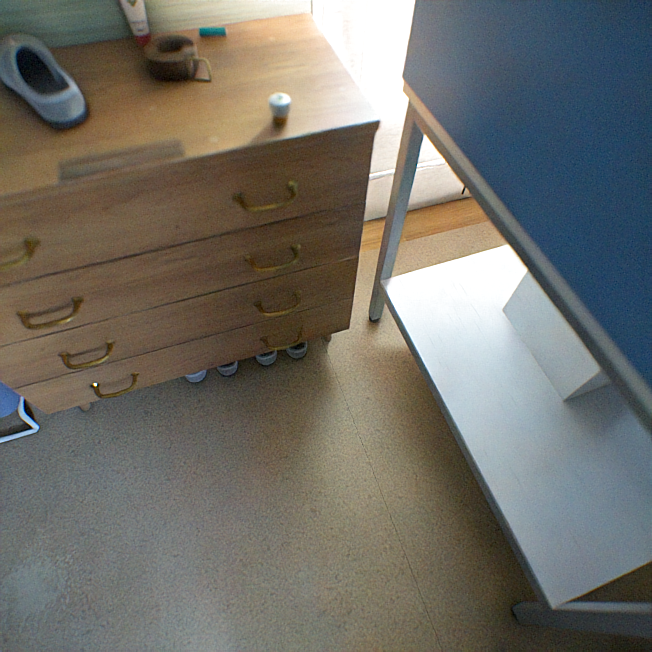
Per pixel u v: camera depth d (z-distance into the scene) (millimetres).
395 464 1217
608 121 445
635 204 443
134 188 675
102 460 1205
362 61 1161
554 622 862
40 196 624
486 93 603
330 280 1043
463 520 1146
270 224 833
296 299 1028
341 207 860
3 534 1105
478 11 573
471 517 1150
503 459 1000
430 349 1145
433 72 705
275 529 1125
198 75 763
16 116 693
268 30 849
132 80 751
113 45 809
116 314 896
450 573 1082
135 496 1159
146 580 1060
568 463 998
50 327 796
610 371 554
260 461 1214
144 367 1087
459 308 1213
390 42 1157
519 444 1019
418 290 1242
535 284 1053
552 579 878
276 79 762
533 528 926
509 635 1018
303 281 1011
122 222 719
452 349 1146
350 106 725
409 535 1125
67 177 619
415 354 1162
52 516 1129
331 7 896
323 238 913
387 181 1546
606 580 879
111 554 1087
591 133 467
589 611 741
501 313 1207
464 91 645
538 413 1059
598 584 875
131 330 953
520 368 1121
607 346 535
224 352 1151
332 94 742
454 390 1086
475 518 1149
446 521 1144
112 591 1047
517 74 541
